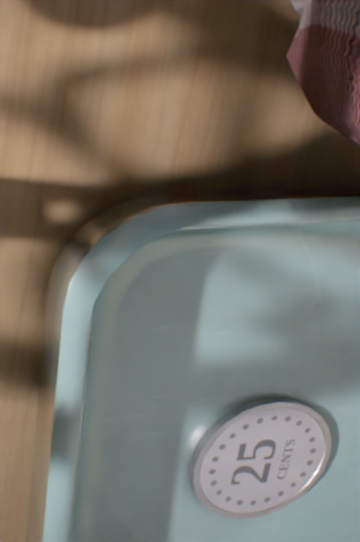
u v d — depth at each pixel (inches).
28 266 6.35
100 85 6.10
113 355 6.63
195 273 6.64
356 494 7.95
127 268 6.39
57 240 6.36
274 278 6.90
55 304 5.91
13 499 6.94
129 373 6.73
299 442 7.44
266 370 7.16
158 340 6.72
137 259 6.39
